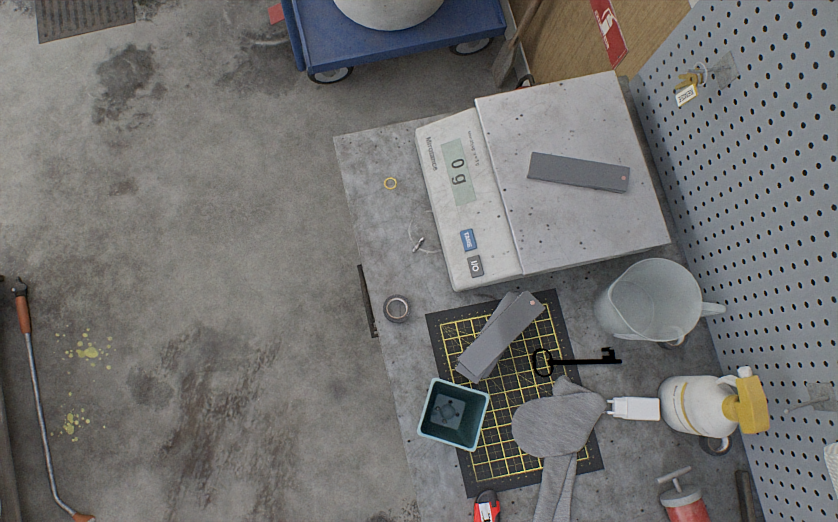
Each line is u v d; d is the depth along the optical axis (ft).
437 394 3.337
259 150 6.744
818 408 2.552
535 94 3.325
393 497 6.051
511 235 3.241
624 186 3.176
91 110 6.844
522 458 3.284
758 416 2.595
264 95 6.866
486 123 3.295
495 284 3.473
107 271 6.496
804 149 2.336
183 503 6.049
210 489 6.074
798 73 2.273
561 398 3.300
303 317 6.392
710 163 2.977
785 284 2.621
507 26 6.828
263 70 6.923
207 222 6.592
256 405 6.225
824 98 2.178
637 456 3.292
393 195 3.577
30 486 6.081
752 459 3.141
